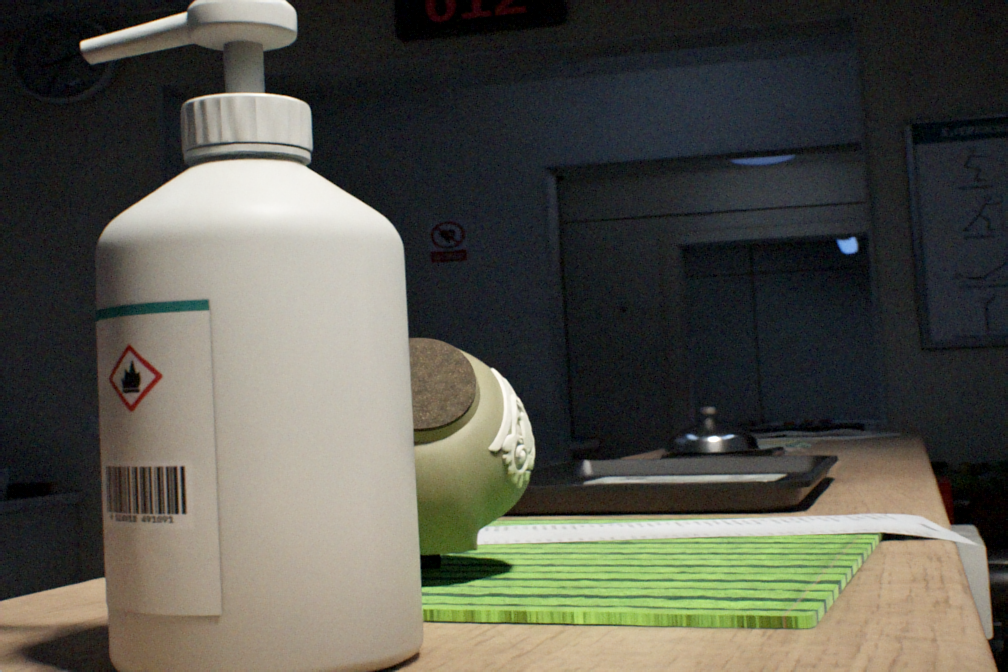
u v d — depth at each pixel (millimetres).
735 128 4363
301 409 296
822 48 4239
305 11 3324
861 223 6216
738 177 6383
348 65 3278
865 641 324
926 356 2908
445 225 4591
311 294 299
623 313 6486
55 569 3293
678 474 989
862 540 516
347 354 303
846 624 349
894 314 2930
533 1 3123
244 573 290
